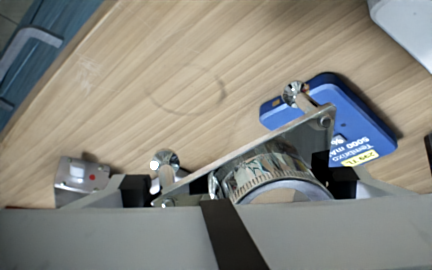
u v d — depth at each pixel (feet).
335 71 0.931
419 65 0.916
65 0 1.598
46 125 1.061
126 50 0.864
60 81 0.929
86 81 0.934
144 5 0.773
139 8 0.778
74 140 1.119
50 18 1.717
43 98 0.974
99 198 0.483
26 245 0.335
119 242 0.349
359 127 1.023
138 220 0.384
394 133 1.107
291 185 0.506
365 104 1.022
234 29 0.830
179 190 0.539
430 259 0.328
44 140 1.116
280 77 0.944
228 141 1.135
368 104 1.022
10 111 1.382
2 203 1.438
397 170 1.271
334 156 1.122
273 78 0.946
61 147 1.145
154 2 0.769
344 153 1.112
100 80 0.933
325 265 0.325
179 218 0.389
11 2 4.052
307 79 0.950
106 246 0.342
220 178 0.548
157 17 0.798
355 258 0.333
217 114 1.043
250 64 0.909
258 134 1.112
